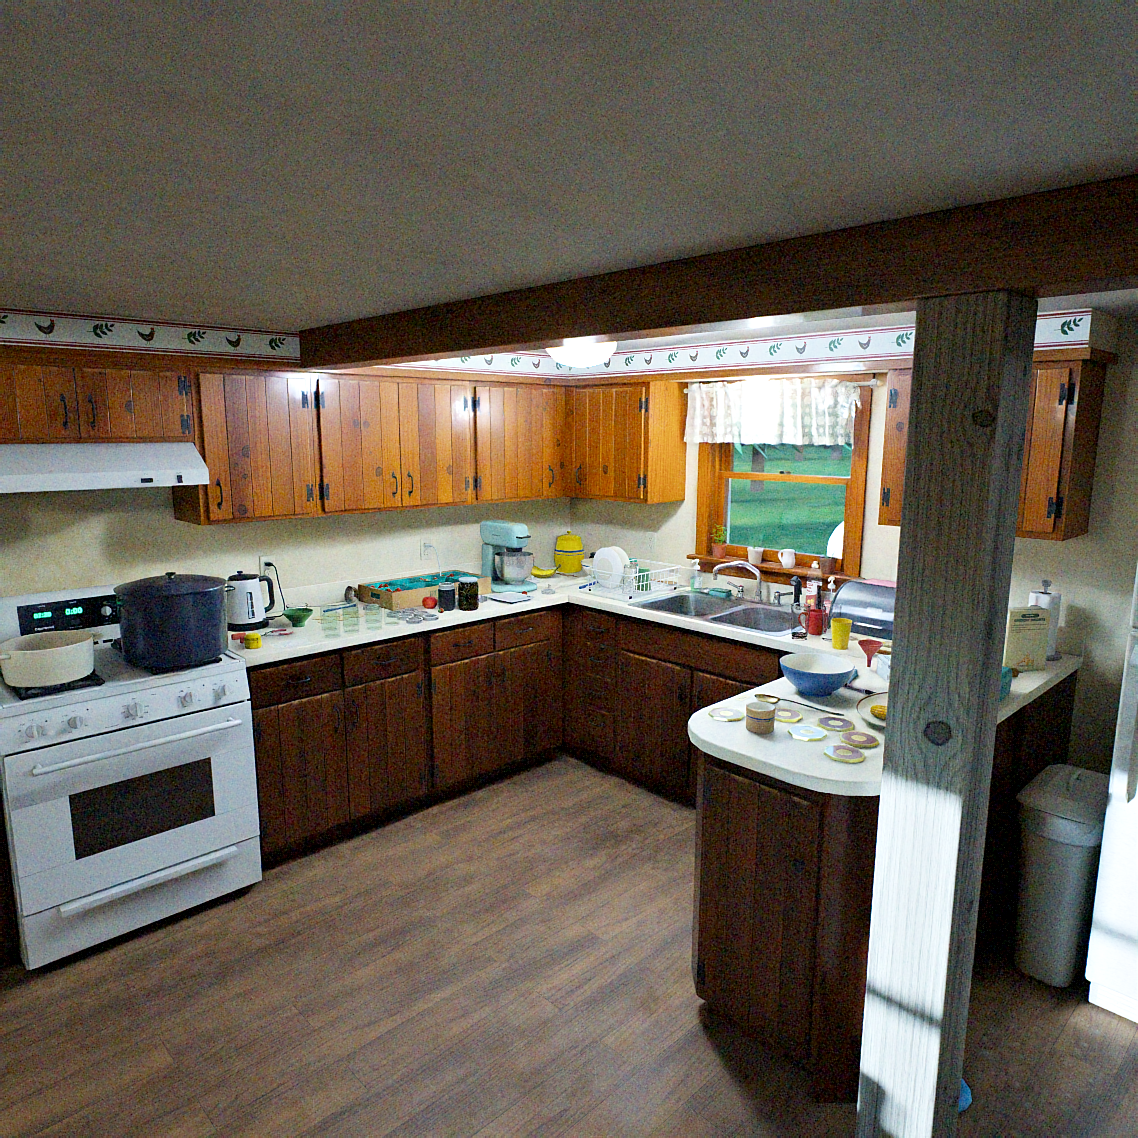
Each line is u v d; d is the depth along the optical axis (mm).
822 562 3662
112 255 1826
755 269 1709
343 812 3345
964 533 1460
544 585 4256
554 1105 2100
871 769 1989
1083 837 2423
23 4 742
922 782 1572
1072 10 748
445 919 2893
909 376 3015
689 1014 2427
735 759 2105
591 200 1376
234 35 800
